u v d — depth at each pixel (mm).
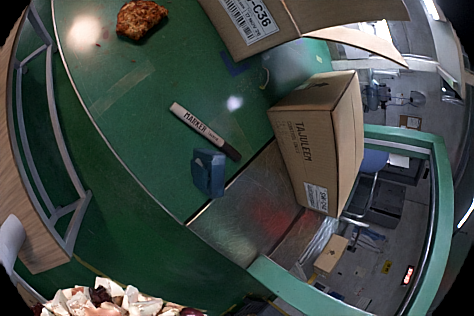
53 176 519
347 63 435
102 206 746
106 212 764
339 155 240
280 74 318
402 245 1612
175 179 223
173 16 169
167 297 1081
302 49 361
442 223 102
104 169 743
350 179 335
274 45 175
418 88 1119
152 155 198
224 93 247
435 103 903
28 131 354
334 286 1993
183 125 218
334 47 447
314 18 106
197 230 257
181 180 229
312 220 561
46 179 482
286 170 379
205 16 197
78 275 566
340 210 330
